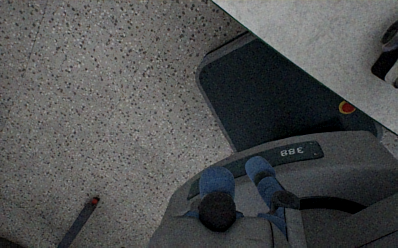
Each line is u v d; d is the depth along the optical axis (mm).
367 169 283
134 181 1455
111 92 1245
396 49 381
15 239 1776
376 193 293
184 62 1130
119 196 1517
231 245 139
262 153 351
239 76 864
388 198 257
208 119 1228
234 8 427
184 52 1112
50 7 1124
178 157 1345
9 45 1223
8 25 1185
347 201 301
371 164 283
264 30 433
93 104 1287
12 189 1599
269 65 836
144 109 1256
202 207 153
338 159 297
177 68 1146
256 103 895
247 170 270
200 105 1203
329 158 301
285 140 359
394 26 391
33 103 1333
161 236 143
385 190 290
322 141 334
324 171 291
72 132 1375
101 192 1523
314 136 348
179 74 1156
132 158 1391
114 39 1136
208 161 1328
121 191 1499
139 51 1141
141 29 1101
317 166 294
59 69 1235
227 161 381
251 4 421
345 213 297
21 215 1681
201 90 905
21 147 1461
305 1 410
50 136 1405
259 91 875
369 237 246
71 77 1243
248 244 136
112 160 1415
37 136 1416
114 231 1640
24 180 1559
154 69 1164
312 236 276
